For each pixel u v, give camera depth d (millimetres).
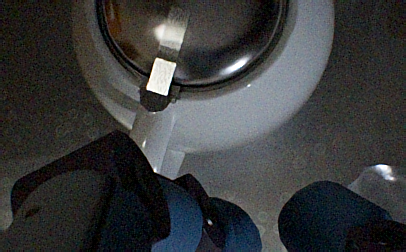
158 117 250
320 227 155
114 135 104
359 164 346
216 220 143
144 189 104
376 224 152
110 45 255
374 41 357
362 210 154
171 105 248
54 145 354
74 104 358
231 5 240
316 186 164
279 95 258
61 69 362
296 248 161
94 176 97
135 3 242
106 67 251
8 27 368
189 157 350
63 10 368
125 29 244
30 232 83
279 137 350
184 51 240
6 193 351
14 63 364
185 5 239
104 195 93
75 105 358
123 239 87
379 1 361
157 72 241
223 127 260
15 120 358
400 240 145
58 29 366
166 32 239
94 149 103
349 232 149
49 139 355
